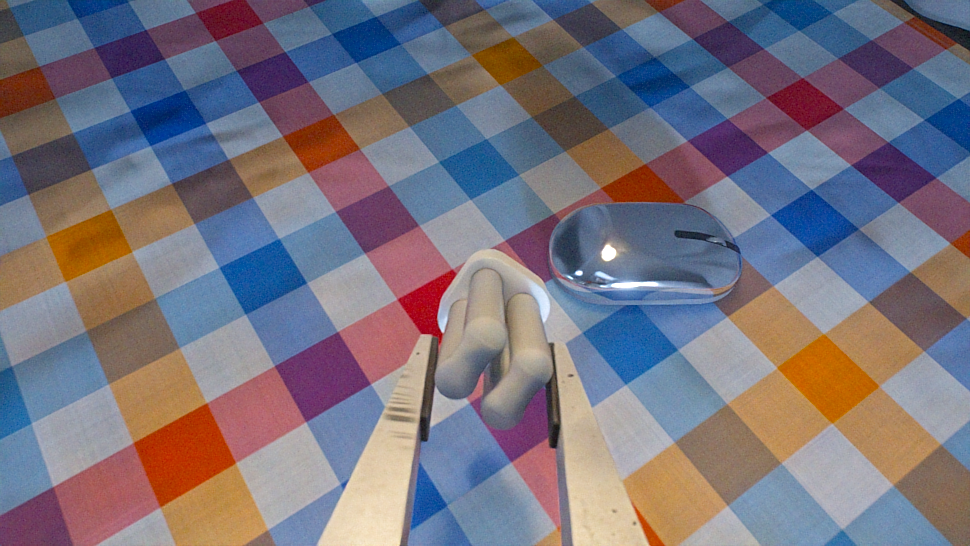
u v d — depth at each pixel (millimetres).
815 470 323
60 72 454
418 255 383
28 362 343
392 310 364
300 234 389
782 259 387
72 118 432
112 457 318
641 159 426
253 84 453
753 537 306
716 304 370
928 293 377
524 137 434
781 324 365
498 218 398
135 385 338
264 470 317
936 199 414
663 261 355
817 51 484
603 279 354
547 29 491
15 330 352
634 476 319
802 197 412
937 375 351
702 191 413
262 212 397
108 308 360
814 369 351
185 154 419
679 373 348
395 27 488
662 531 306
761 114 449
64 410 330
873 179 421
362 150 424
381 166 418
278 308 363
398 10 498
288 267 377
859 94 461
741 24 498
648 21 498
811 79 468
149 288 367
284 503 309
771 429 333
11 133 424
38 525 302
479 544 301
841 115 450
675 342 357
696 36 490
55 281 368
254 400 335
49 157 415
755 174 421
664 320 364
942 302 375
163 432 325
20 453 319
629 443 328
